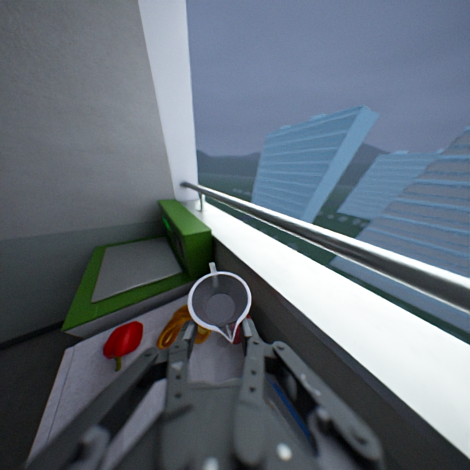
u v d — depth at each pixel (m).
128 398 0.069
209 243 0.449
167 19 0.429
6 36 0.328
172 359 0.086
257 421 0.052
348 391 0.194
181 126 0.611
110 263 0.562
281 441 0.051
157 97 0.519
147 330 0.377
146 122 0.544
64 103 0.423
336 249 0.197
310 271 0.302
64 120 0.441
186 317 0.382
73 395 0.265
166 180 0.715
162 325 0.391
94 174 0.555
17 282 0.638
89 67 0.408
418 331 0.196
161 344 0.324
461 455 0.110
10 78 0.359
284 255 0.354
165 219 0.643
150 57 0.456
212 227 0.489
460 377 0.152
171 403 0.059
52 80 0.390
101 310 0.396
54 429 0.230
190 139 0.660
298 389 0.074
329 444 0.054
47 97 0.402
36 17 0.332
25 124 0.409
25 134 0.419
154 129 0.569
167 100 0.538
